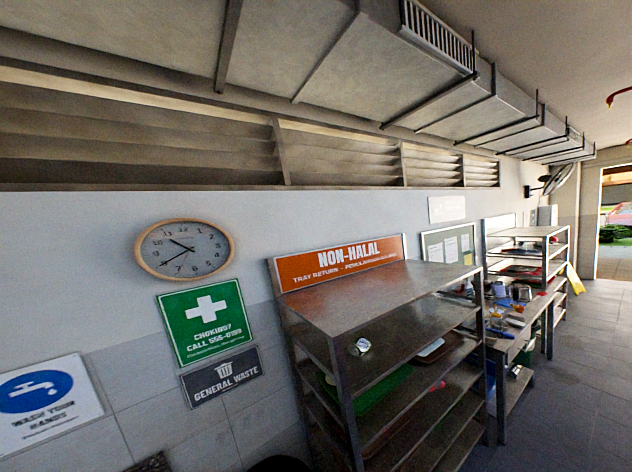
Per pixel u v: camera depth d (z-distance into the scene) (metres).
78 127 0.625
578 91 1.336
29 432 0.572
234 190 0.831
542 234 1.843
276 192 0.925
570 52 0.967
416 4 0.629
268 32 0.559
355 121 1.148
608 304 2.692
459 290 1.800
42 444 0.591
